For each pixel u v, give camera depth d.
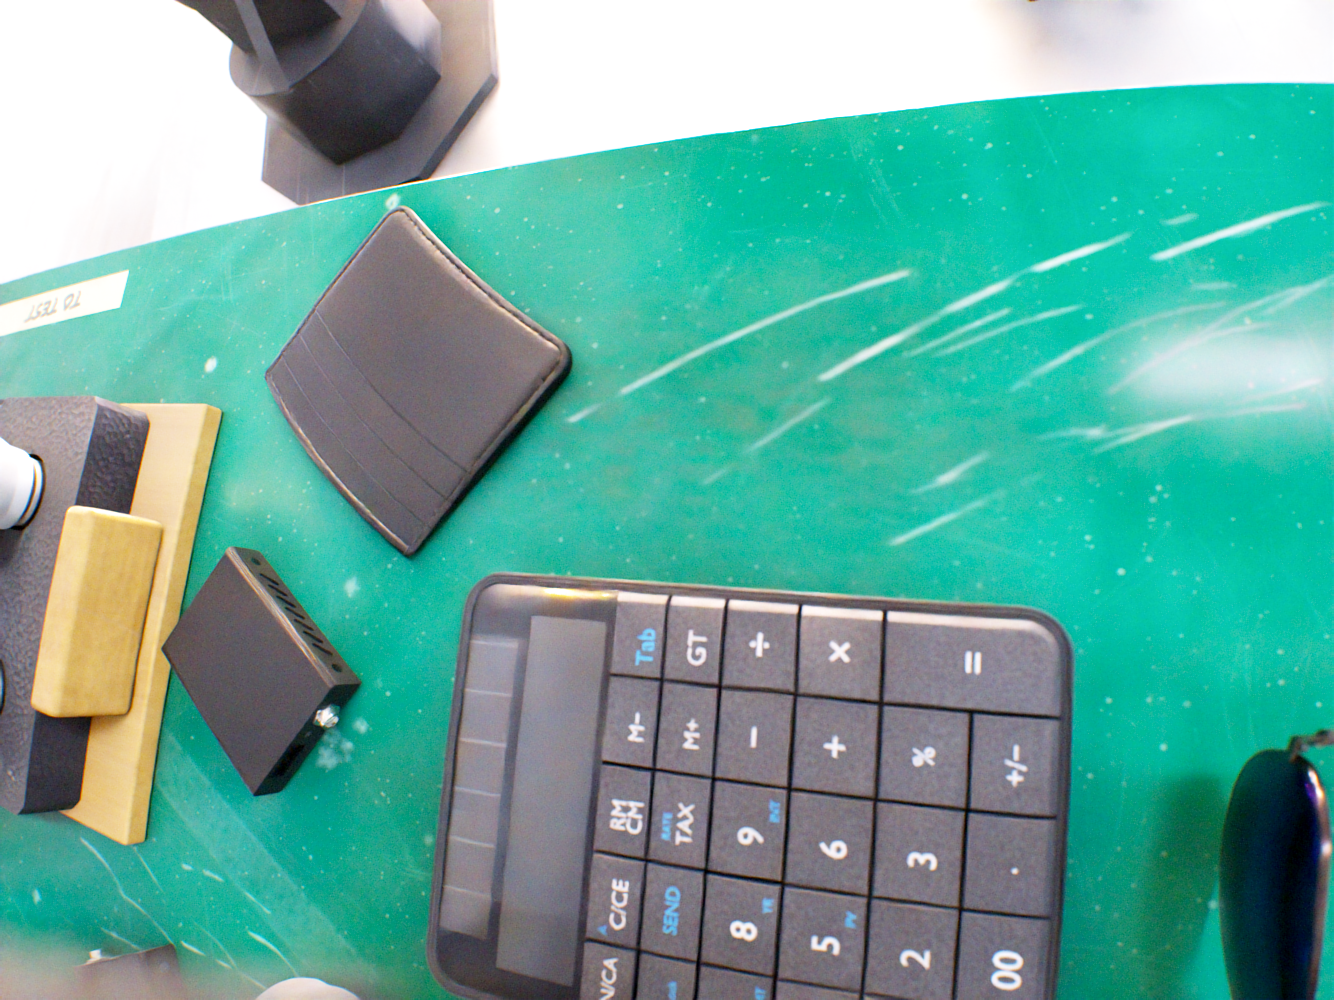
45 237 0.599
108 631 0.235
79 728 0.247
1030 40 0.368
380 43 0.442
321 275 0.266
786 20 0.419
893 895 0.151
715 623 0.174
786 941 0.155
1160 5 0.348
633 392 0.214
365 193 0.269
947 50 0.382
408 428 0.231
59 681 0.220
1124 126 0.183
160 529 0.253
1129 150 0.181
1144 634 0.160
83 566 0.227
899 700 0.159
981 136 0.195
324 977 0.209
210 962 0.224
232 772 0.235
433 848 0.206
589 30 0.466
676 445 0.206
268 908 0.221
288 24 0.433
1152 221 0.176
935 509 0.181
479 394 0.224
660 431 0.209
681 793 0.168
